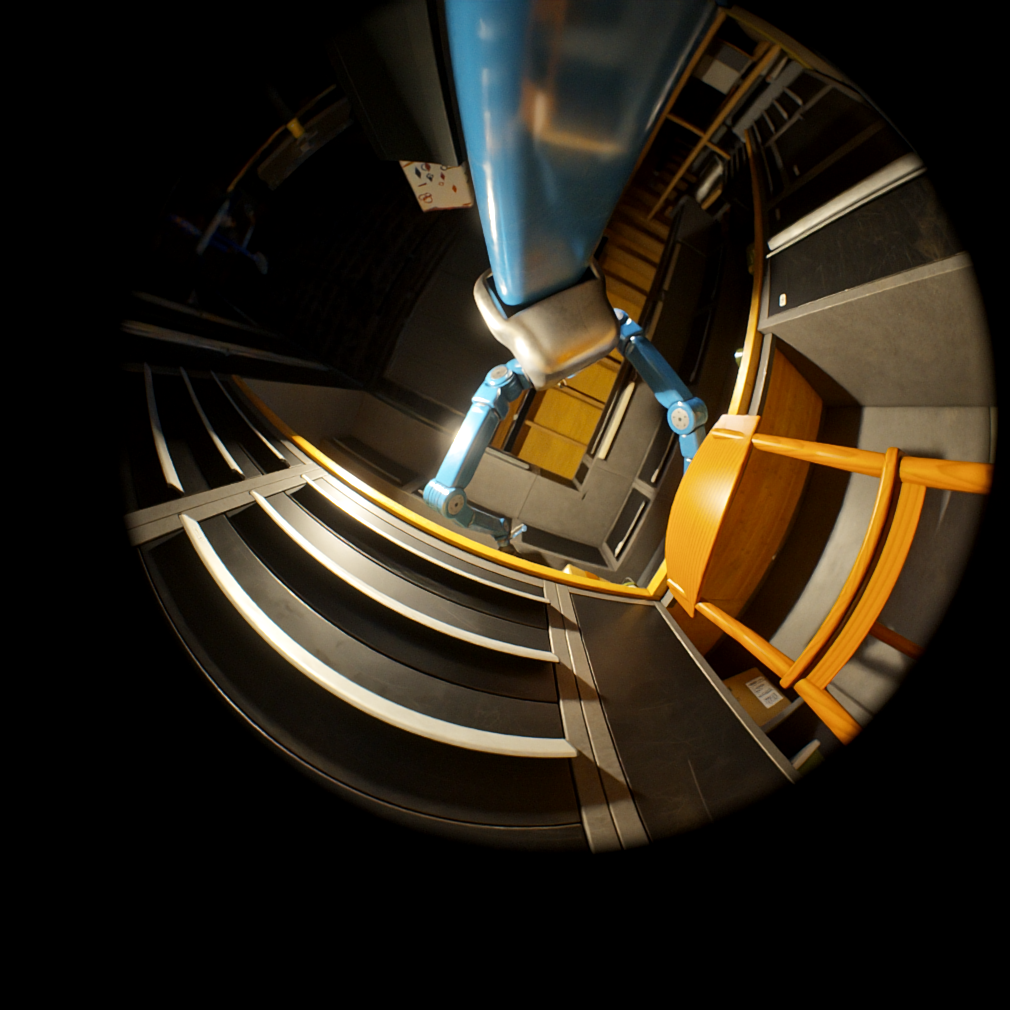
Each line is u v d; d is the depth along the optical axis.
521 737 0.120
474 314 2.128
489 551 0.539
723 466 0.390
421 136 0.325
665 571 0.576
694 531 0.397
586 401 2.302
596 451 1.678
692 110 2.072
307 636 0.117
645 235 2.356
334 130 0.262
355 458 1.188
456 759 0.066
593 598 0.511
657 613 0.499
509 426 2.236
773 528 0.622
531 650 0.283
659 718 0.165
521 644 0.301
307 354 1.454
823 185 0.261
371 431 1.468
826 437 0.626
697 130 0.963
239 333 0.742
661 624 0.450
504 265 0.464
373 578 0.290
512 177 0.232
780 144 0.408
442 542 0.501
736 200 1.013
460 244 2.103
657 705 0.195
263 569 0.141
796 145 0.308
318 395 1.004
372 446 1.468
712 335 1.372
